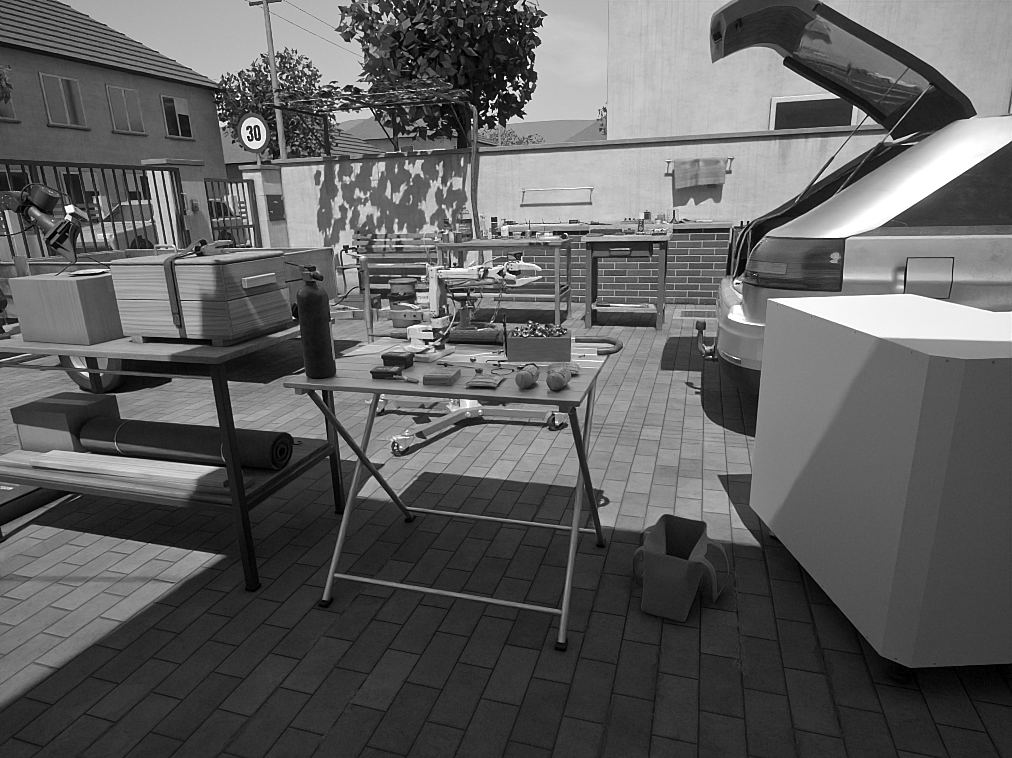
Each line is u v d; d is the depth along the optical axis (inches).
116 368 159.97
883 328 59.78
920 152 100.58
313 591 77.02
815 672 61.47
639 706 58.06
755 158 259.08
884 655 57.54
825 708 57.16
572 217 287.67
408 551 85.19
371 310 164.56
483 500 99.02
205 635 69.68
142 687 62.36
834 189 151.64
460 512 95.43
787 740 53.96
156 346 74.03
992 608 54.67
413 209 309.45
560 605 72.85
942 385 49.72
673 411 136.92
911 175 99.62
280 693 61.01
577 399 57.22
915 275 97.92
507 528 90.33
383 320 255.19
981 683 59.45
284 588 77.82
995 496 51.62
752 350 111.33
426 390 61.46
